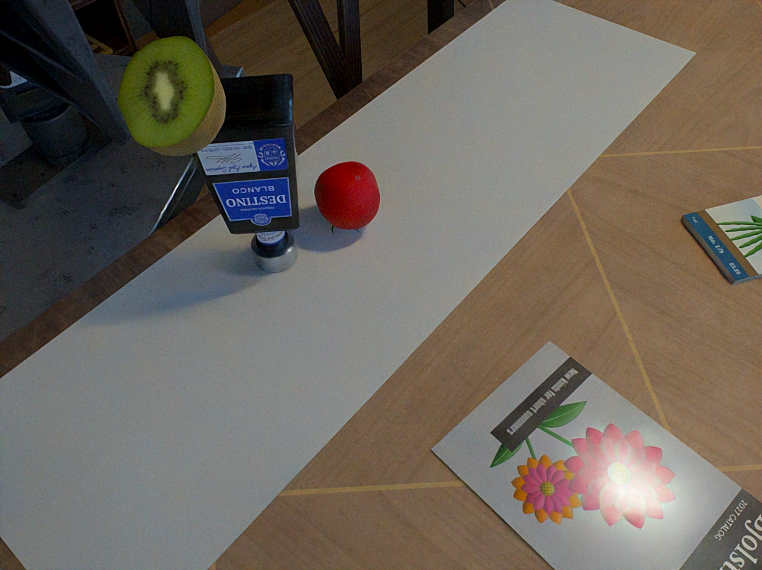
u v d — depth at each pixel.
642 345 0.545
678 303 0.570
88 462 0.498
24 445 0.508
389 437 0.503
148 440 0.507
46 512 0.475
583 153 0.690
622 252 0.607
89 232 0.732
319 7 0.798
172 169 0.791
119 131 0.317
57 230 0.736
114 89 0.894
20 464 0.498
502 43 0.818
